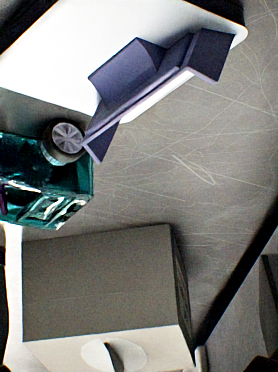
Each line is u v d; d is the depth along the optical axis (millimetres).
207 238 742
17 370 1042
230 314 771
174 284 688
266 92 551
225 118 575
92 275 701
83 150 558
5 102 542
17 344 956
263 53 515
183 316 719
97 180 639
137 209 685
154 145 600
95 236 715
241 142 604
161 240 705
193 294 858
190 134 590
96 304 691
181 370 1088
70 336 683
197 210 694
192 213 698
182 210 692
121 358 739
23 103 544
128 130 580
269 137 601
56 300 697
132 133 584
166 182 649
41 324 690
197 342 993
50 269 709
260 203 690
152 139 593
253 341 700
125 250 706
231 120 578
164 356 743
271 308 238
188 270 802
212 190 665
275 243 642
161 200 674
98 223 702
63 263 709
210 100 555
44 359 728
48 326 689
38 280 706
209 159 622
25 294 703
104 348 711
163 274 693
